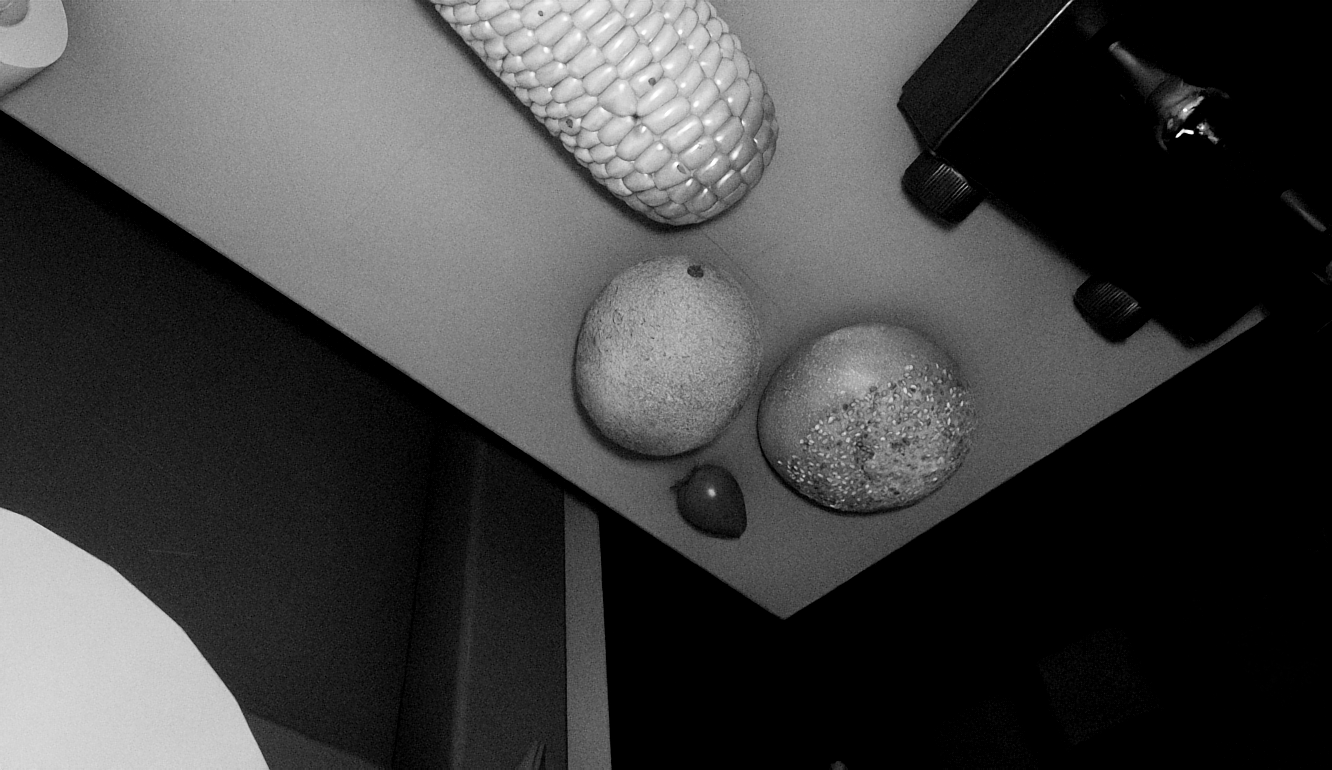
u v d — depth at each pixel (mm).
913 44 292
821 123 305
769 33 287
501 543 407
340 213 310
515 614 387
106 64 277
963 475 402
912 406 334
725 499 368
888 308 349
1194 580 1725
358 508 412
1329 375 1625
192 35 274
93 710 198
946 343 360
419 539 428
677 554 1754
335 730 341
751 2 281
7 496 304
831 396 335
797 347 356
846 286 342
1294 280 318
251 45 277
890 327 342
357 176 303
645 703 2012
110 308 378
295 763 289
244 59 279
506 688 359
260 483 381
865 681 2016
